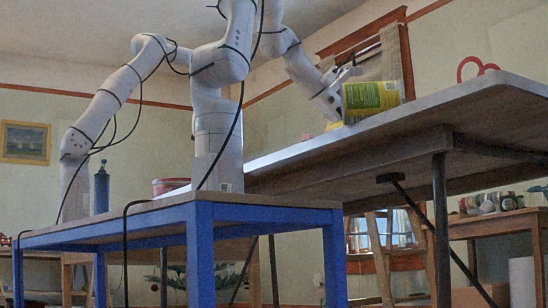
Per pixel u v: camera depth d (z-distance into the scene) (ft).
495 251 10.810
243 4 3.740
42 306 14.335
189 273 2.714
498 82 2.484
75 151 5.311
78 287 16.334
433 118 3.056
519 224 8.802
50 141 16.697
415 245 12.835
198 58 3.568
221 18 15.454
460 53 12.002
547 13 10.112
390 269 12.783
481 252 11.104
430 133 3.241
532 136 3.596
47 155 16.556
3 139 15.837
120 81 5.682
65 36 15.764
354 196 6.016
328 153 3.826
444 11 12.458
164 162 18.854
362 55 14.874
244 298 18.833
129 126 18.400
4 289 12.863
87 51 16.997
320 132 16.069
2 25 14.539
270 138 18.252
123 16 14.878
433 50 12.689
